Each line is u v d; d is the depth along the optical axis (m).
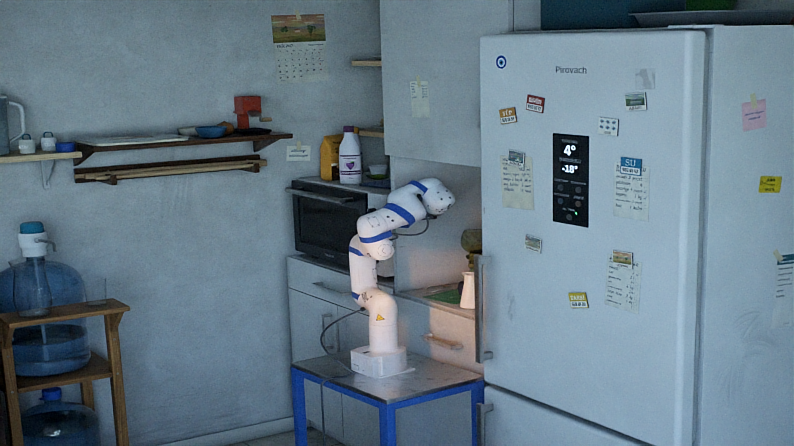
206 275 4.047
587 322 2.617
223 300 4.102
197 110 3.913
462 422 3.341
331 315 3.968
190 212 3.969
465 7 3.013
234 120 3.994
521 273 2.792
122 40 3.727
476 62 3.012
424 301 3.444
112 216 3.820
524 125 2.692
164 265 3.954
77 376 3.490
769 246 2.479
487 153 2.829
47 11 3.581
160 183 3.890
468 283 3.318
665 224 2.364
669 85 2.294
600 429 2.658
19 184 3.634
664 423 2.461
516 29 2.896
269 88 4.044
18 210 3.648
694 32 2.239
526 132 2.690
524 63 2.656
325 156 4.025
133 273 3.898
